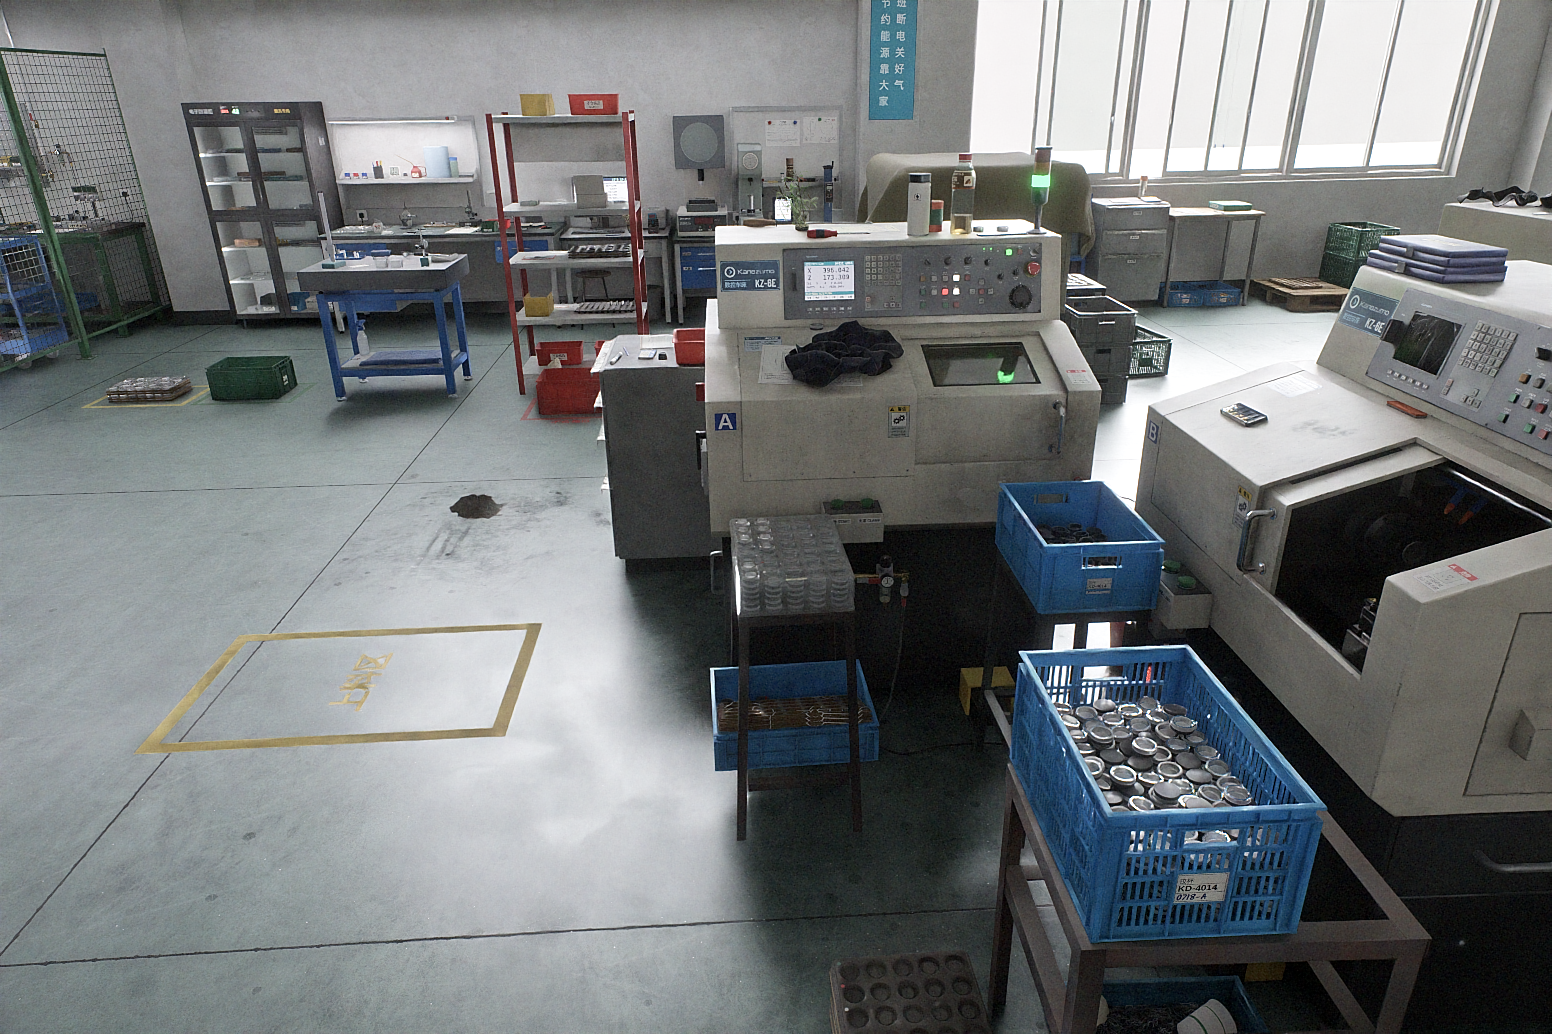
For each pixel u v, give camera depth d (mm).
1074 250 8877
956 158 6293
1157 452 2609
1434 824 1854
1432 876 1905
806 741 2631
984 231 3207
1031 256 3086
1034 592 2396
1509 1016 2066
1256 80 8804
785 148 8662
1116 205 8500
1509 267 2430
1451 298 2190
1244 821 1445
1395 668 1701
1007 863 2017
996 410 2816
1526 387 1948
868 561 3054
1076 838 1582
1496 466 1903
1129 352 6101
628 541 4070
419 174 8472
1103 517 2646
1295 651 2000
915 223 3108
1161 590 2384
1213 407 2515
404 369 6471
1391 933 1539
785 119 8571
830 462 2834
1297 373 2535
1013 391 2811
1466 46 8831
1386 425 2166
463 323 6815
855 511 2807
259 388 6562
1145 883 1486
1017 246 3079
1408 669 1679
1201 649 2573
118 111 8207
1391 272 2401
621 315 6516
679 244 8247
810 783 2615
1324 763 2053
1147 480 2678
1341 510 2171
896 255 3063
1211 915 1514
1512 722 1733
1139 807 1605
